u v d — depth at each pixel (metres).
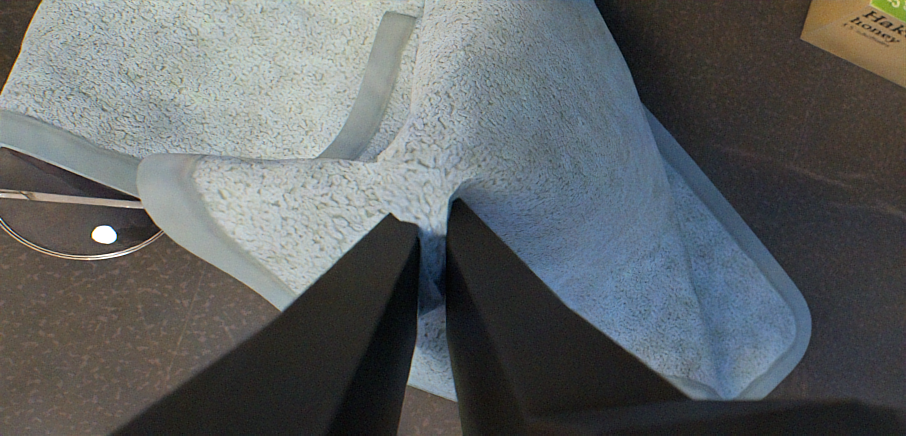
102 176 0.171
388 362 0.087
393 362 0.091
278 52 0.202
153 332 0.199
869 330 0.296
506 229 0.140
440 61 0.124
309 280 0.121
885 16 0.242
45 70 0.171
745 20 0.273
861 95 0.294
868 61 0.286
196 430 0.060
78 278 0.192
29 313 0.188
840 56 0.289
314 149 0.200
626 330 0.227
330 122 0.204
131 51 0.185
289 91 0.202
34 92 0.167
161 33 0.190
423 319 0.111
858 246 0.294
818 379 0.286
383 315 0.082
